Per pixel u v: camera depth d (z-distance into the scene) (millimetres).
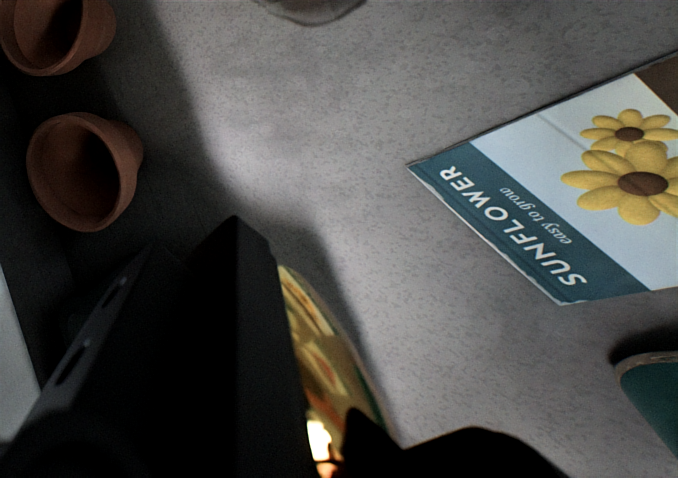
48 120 215
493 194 146
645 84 120
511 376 152
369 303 182
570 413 143
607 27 125
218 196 226
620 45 123
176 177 244
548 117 134
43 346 271
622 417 135
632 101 122
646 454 132
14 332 93
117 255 290
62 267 321
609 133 126
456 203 154
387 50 163
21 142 336
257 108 203
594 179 129
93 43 204
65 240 329
